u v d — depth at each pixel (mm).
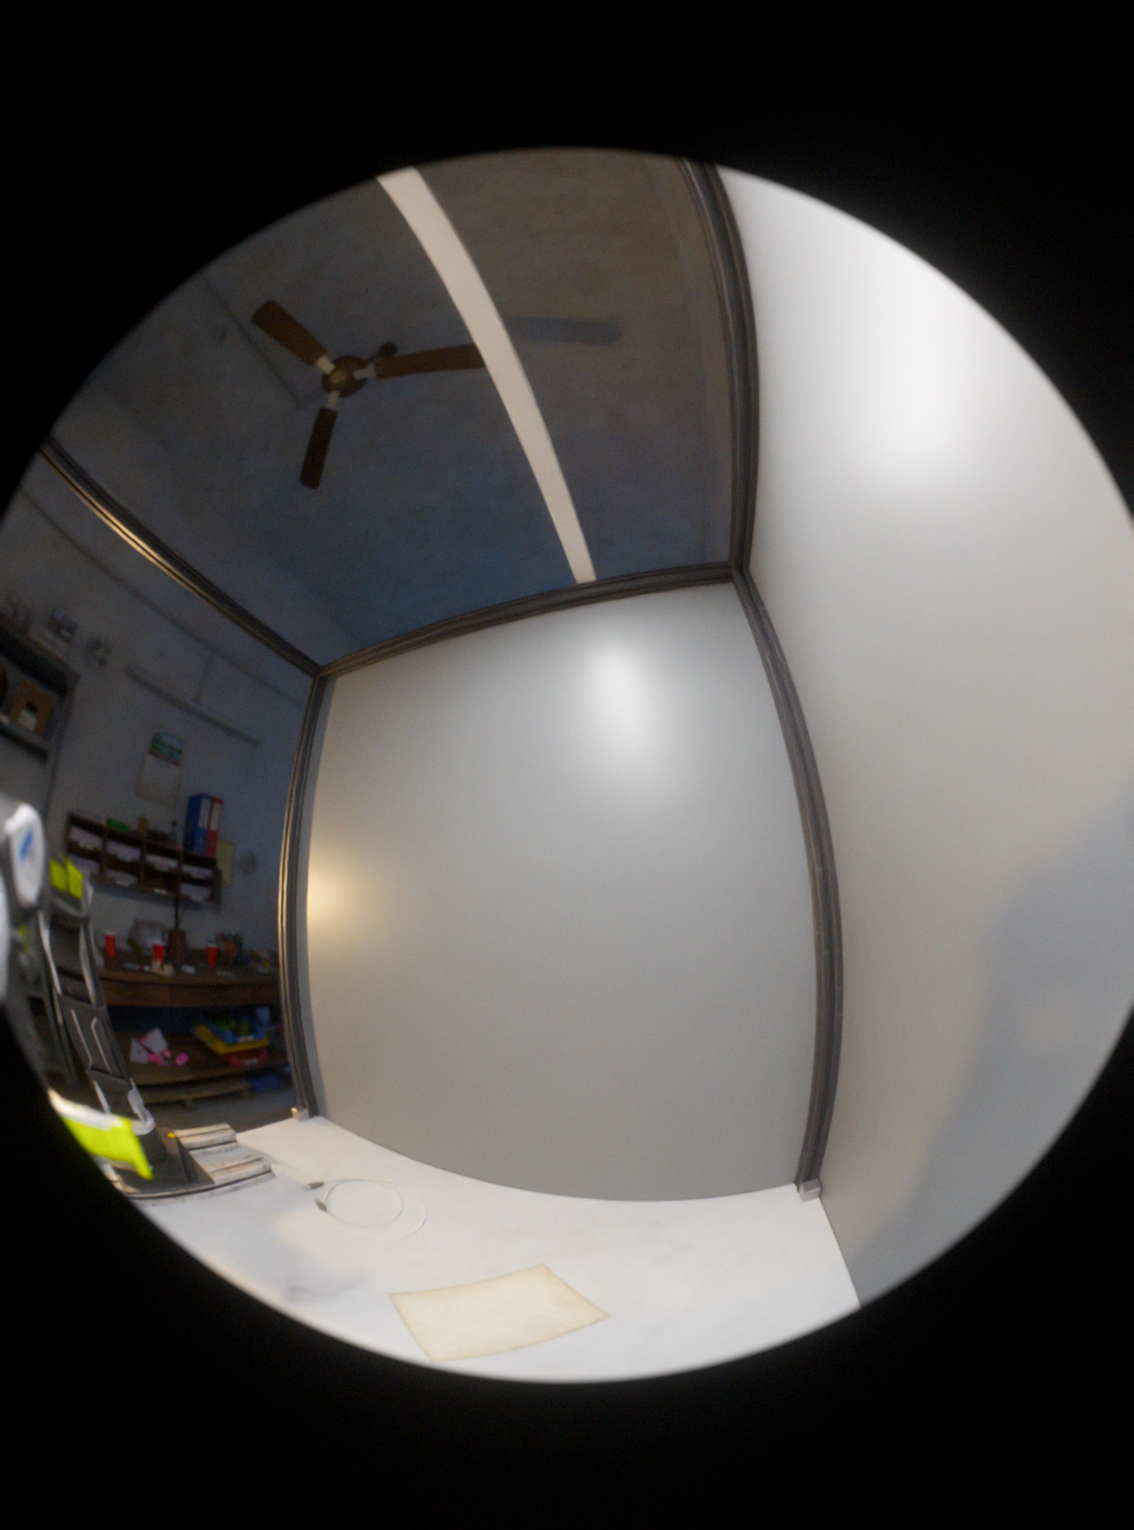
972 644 137
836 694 364
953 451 83
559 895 523
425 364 833
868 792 315
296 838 683
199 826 1512
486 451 1817
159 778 1443
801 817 461
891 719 258
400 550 2484
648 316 969
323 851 663
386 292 659
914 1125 121
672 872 493
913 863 232
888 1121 161
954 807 177
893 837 268
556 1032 458
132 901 1091
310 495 1813
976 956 131
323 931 607
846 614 300
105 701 1032
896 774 259
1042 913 77
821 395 175
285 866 645
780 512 375
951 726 175
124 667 1157
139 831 1135
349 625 3184
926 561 158
